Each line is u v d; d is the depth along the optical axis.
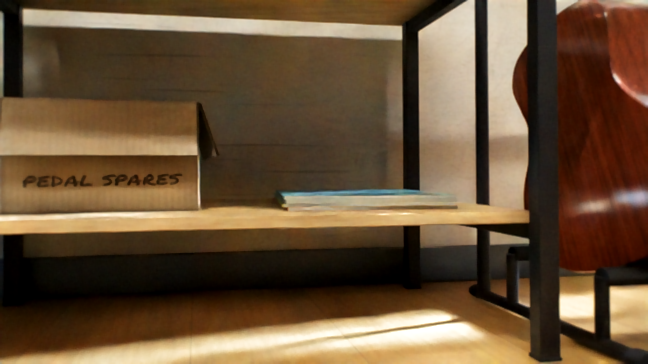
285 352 0.761
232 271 1.161
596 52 0.841
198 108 0.776
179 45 1.161
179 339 0.822
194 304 1.040
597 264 0.826
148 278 1.131
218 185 1.172
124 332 0.859
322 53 1.215
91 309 1.004
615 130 0.798
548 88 0.724
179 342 0.807
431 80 1.259
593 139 0.842
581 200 0.864
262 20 1.192
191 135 0.758
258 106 1.189
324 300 1.069
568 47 0.905
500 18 1.291
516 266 0.968
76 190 0.739
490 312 0.974
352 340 0.814
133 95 1.143
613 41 0.816
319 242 1.209
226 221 0.671
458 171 1.268
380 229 1.234
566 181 0.900
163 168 0.764
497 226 0.825
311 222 0.689
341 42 1.223
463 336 0.833
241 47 1.184
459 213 0.725
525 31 1.302
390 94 1.242
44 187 0.730
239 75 1.182
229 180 1.176
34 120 0.718
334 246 1.215
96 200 0.744
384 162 1.237
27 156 0.726
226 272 1.159
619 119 0.792
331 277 1.199
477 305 1.025
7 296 1.029
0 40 1.099
